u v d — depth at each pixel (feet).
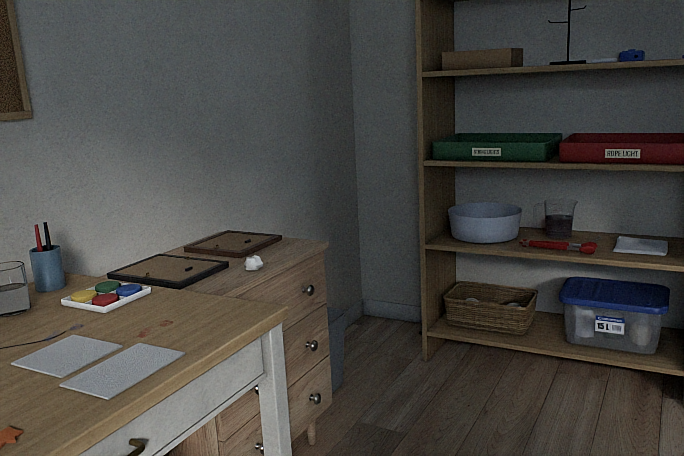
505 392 7.839
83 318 4.199
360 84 9.691
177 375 3.324
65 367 3.445
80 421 2.905
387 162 9.779
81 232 5.484
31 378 3.364
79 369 3.442
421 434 7.027
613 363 7.546
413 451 6.721
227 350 3.685
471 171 9.176
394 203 9.885
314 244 6.369
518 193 8.925
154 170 6.197
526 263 9.104
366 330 9.942
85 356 3.573
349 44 9.582
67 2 5.206
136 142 5.968
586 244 7.746
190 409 3.580
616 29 7.871
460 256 9.564
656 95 7.830
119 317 4.183
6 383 3.321
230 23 7.069
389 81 9.456
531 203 8.871
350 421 7.364
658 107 7.850
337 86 9.341
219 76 6.964
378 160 9.844
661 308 7.350
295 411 6.194
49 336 3.923
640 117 7.970
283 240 6.587
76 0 5.281
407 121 9.467
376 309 10.452
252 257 5.619
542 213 8.830
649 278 8.361
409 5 9.044
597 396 7.633
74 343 3.762
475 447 6.736
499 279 9.354
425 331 8.661
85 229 5.519
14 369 3.484
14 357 3.640
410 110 9.404
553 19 8.187
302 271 6.131
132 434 3.199
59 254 4.822
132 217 5.988
